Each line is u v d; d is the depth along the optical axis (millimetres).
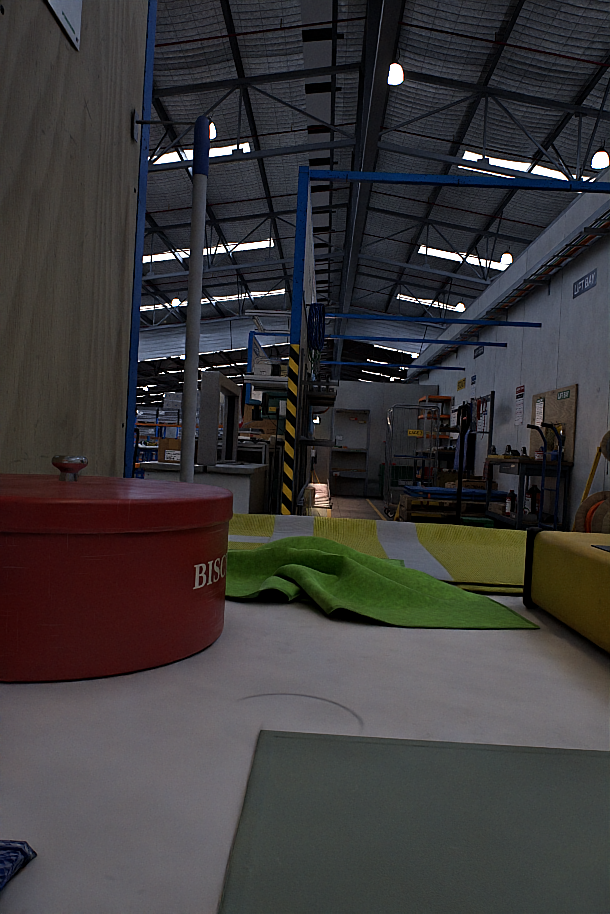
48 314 797
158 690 305
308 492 886
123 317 1086
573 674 358
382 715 290
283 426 6134
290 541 608
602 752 259
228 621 432
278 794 216
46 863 176
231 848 188
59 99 791
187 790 218
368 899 166
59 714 272
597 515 3817
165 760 238
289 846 187
